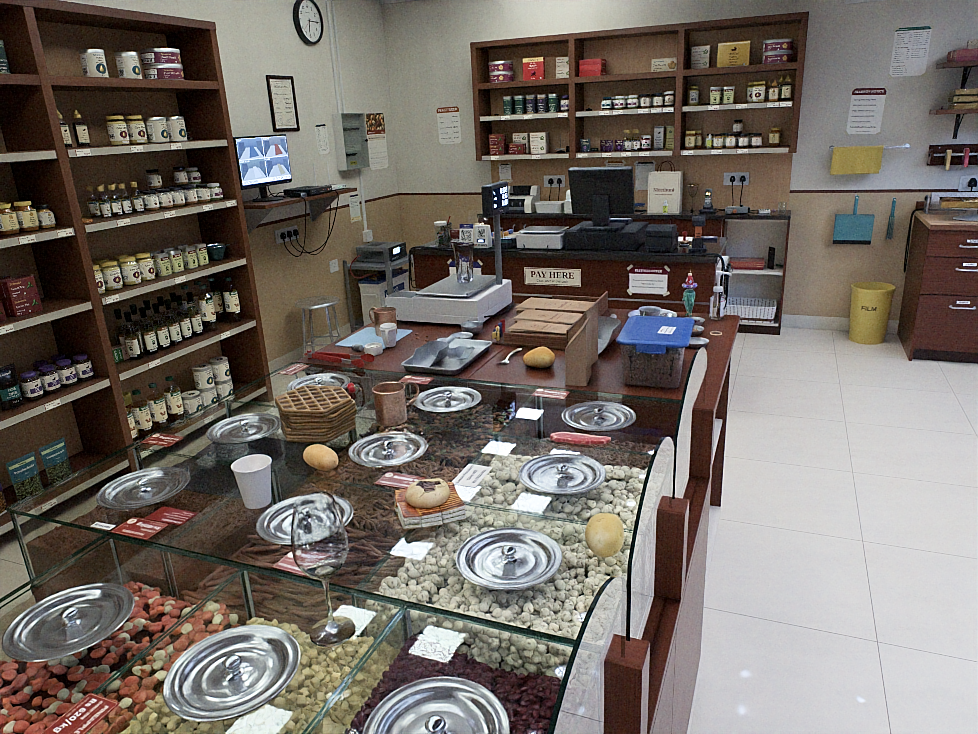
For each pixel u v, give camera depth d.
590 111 5.335
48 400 3.166
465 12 5.715
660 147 5.411
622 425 1.774
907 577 2.590
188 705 0.972
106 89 3.489
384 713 0.943
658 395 1.953
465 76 5.881
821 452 3.545
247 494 1.454
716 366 2.150
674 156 5.459
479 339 2.525
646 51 5.298
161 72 3.615
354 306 5.947
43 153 3.037
